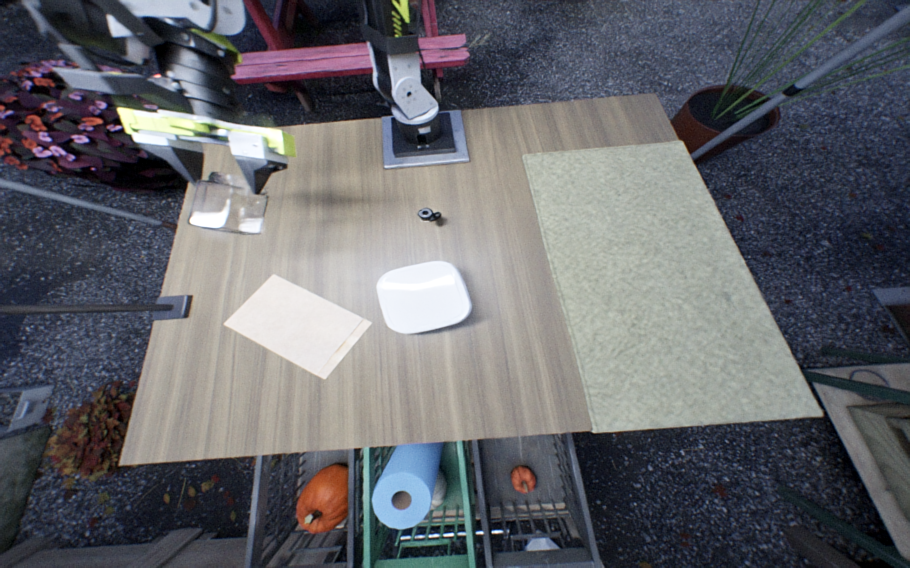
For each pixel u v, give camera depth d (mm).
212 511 1051
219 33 223
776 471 1021
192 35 219
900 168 1420
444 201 492
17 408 1120
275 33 1431
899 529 742
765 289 1246
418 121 439
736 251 432
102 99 1059
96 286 1387
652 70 1726
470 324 417
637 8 1931
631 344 394
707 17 1873
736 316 401
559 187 487
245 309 438
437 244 464
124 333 1299
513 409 376
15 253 1472
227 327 431
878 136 1490
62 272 1422
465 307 360
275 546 541
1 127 948
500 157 519
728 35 1803
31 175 1646
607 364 387
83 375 1239
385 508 414
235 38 1993
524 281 436
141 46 208
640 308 411
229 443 376
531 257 449
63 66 1050
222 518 1042
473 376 392
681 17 1882
